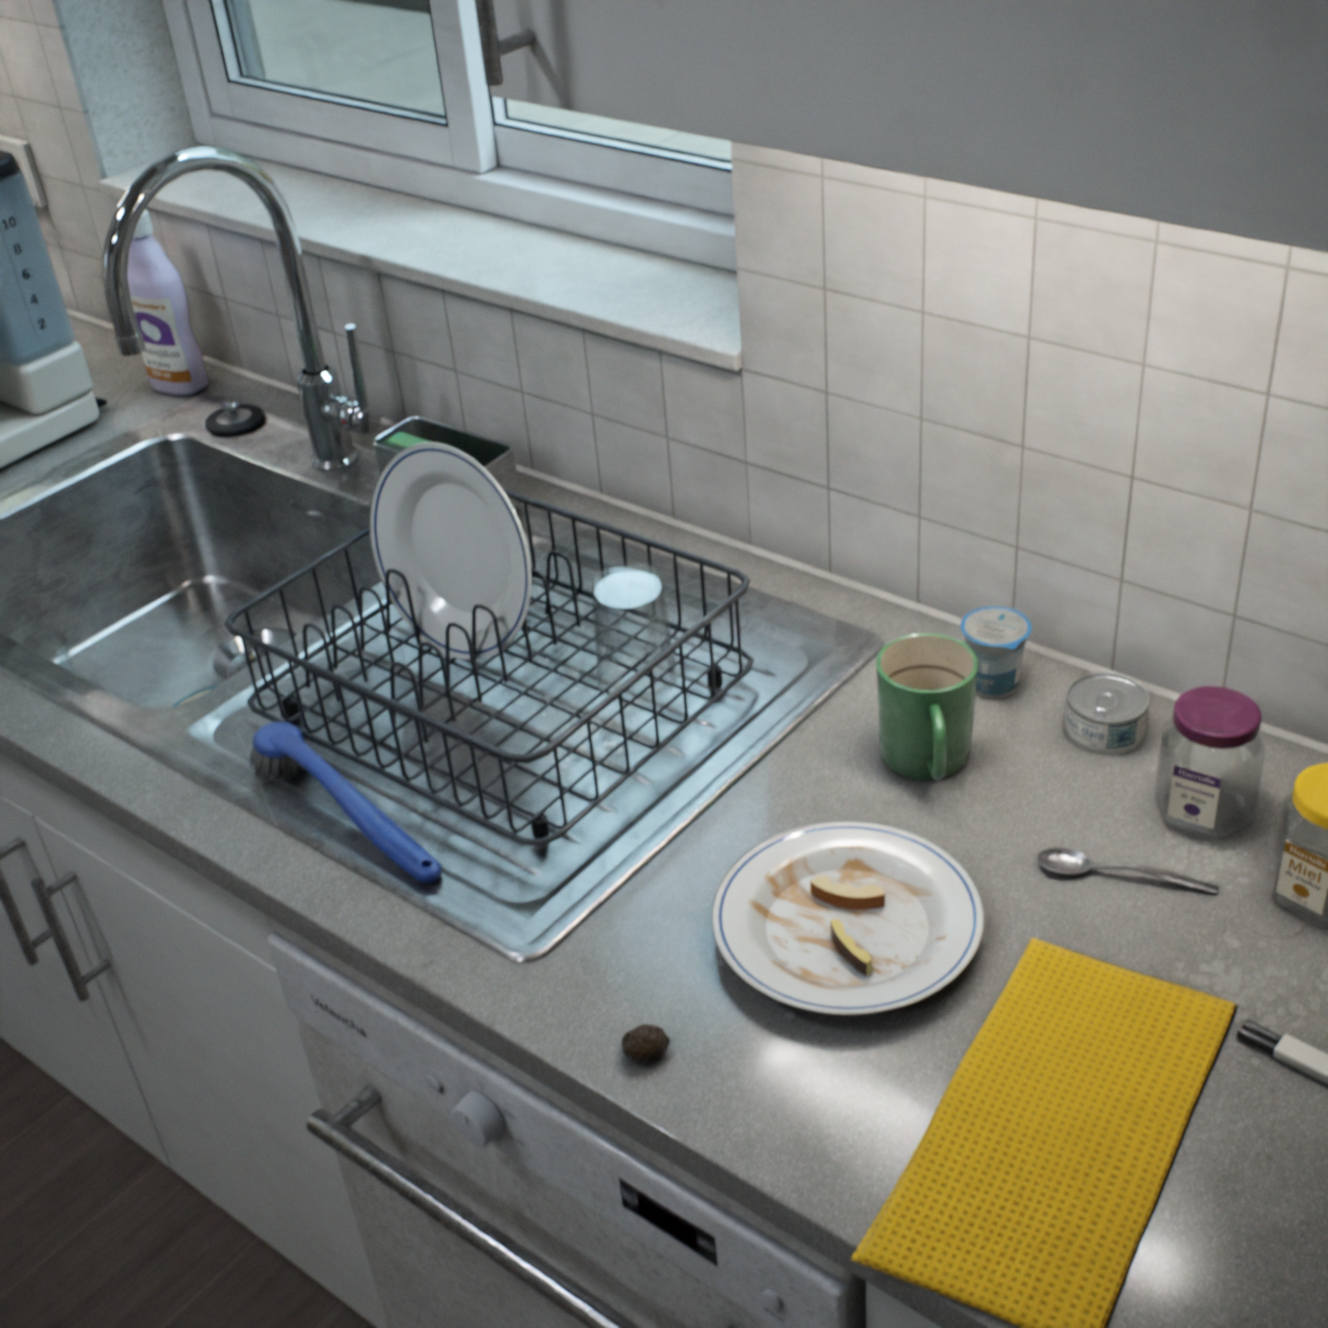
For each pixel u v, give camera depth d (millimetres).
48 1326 2017
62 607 1914
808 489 1574
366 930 1259
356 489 1816
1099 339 1296
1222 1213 1010
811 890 1250
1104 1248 993
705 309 1623
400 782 1367
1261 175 817
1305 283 1170
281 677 1503
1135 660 1433
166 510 1990
